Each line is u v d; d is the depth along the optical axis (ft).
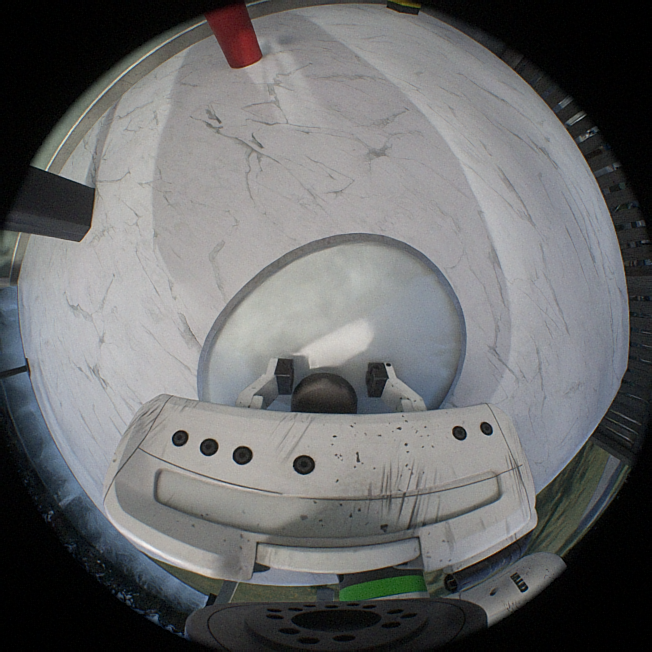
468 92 0.416
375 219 0.533
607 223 0.412
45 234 0.307
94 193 0.533
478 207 0.509
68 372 0.665
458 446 0.239
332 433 0.265
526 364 0.560
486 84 0.381
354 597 0.411
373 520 0.172
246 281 0.566
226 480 0.194
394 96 0.460
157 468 0.181
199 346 0.593
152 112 0.471
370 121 0.487
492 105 0.415
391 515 0.176
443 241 0.531
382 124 0.486
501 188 0.490
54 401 0.734
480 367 0.568
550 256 0.505
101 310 0.600
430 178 0.507
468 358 0.567
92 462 0.761
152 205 0.543
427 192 0.514
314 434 0.263
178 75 0.424
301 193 0.531
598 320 0.510
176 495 0.165
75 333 0.626
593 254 0.470
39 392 0.772
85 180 0.519
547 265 0.512
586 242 0.469
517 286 0.532
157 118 0.481
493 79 0.358
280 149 0.513
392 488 0.199
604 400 0.556
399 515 0.175
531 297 0.532
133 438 0.194
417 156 0.499
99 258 0.573
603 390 0.550
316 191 0.529
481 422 0.269
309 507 0.186
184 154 0.516
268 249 0.553
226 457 0.219
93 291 0.592
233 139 0.508
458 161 0.490
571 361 0.547
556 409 0.576
